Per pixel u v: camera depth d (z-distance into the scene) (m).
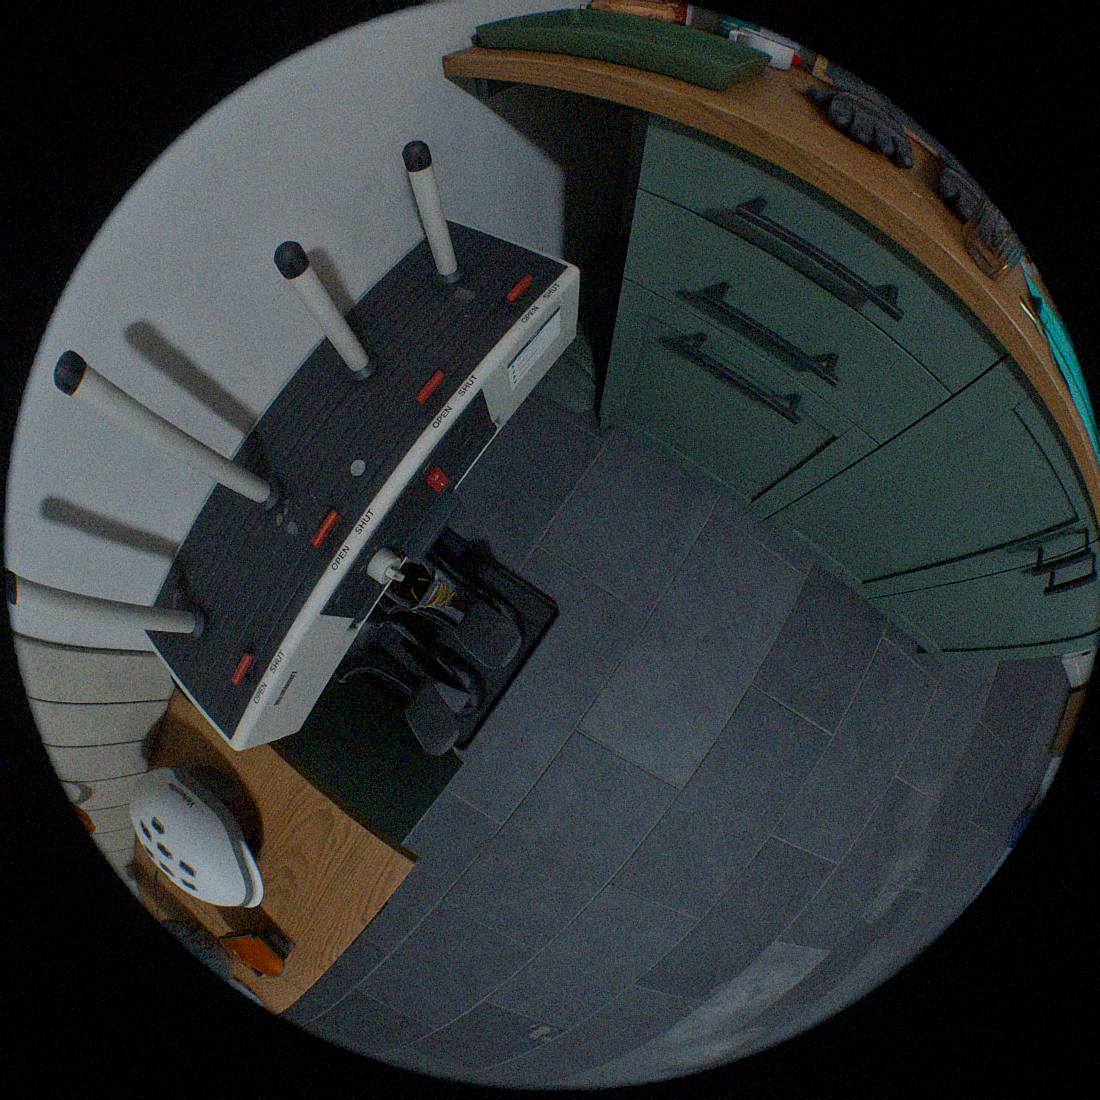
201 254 0.279
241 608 0.433
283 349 0.468
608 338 0.981
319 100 0.244
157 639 0.426
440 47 0.279
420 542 0.587
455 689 0.926
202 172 0.204
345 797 0.554
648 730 1.011
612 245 1.030
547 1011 0.823
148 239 0.205
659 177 0.396
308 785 0.522
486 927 0.901
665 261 0.518
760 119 0.255
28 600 0.156
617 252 1.029
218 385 0.406
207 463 0.334
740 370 0.634
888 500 0.636
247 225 0.305
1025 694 0.973
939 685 1.006
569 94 0.523
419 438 0.473
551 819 0.969
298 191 0.327
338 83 0.239
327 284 0.464
